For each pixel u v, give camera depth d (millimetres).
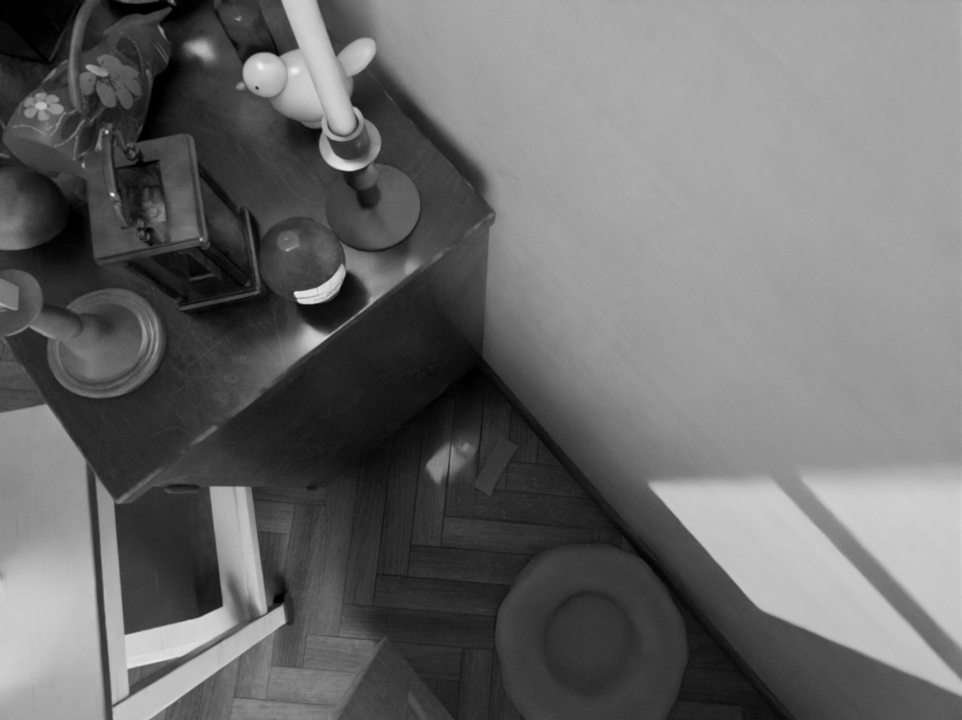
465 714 1244
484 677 1261
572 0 318
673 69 292
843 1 207
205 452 571
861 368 328
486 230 616
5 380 1375
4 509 663
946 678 507
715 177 320
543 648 1186
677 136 323
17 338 527
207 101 584
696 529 848
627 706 1146
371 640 1271
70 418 512
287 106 531
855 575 516
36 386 518
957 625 432
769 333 377
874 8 200
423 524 1327
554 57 365
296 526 1319
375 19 553
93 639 636
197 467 589
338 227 550
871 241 265
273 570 1297
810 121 249
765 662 1084
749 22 241
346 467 1164
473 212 565
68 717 619
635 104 333
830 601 607
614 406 768
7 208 482
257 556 1124
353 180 493
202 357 527
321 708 1239
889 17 198
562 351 793
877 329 298
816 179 267
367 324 596
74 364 509
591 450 1076
